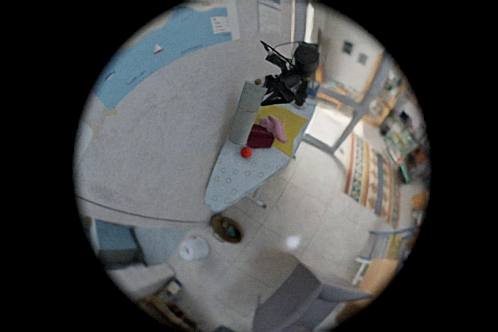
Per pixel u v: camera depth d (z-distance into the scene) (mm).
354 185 1223
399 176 1096
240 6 140
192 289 782
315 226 1089
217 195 475
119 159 198
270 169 509
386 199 1006
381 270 275
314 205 1199
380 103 1275
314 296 297
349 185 1236
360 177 1258
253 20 237
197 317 522
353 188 1208
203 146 555
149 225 391
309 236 1049
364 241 849
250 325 499
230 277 898
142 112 215
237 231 1055
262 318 336
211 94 414
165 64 180
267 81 292
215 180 506
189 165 530
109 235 534
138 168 281
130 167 248
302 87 526
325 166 1401
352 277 646
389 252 381
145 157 295
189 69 260
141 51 90
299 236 1066
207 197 474
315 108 693
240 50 351
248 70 485
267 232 1125
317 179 1334
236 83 487
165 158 383
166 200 474
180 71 239
